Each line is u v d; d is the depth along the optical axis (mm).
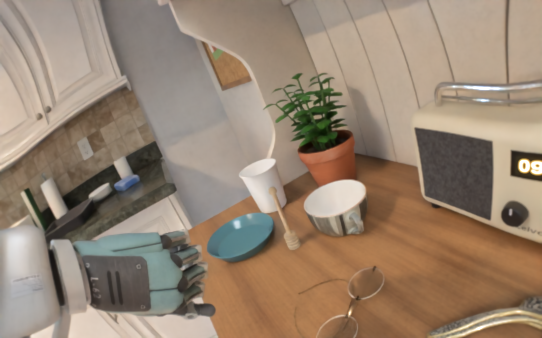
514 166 195
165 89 1455
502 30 221
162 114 1476
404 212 401
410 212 394
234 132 1653
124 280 130
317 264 385
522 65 221
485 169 235
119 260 133
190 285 164
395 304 262
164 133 1501
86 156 1320
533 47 208
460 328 179
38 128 919
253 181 545
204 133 1588
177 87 1479
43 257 94
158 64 1410
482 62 259
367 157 632
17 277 83
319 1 495
